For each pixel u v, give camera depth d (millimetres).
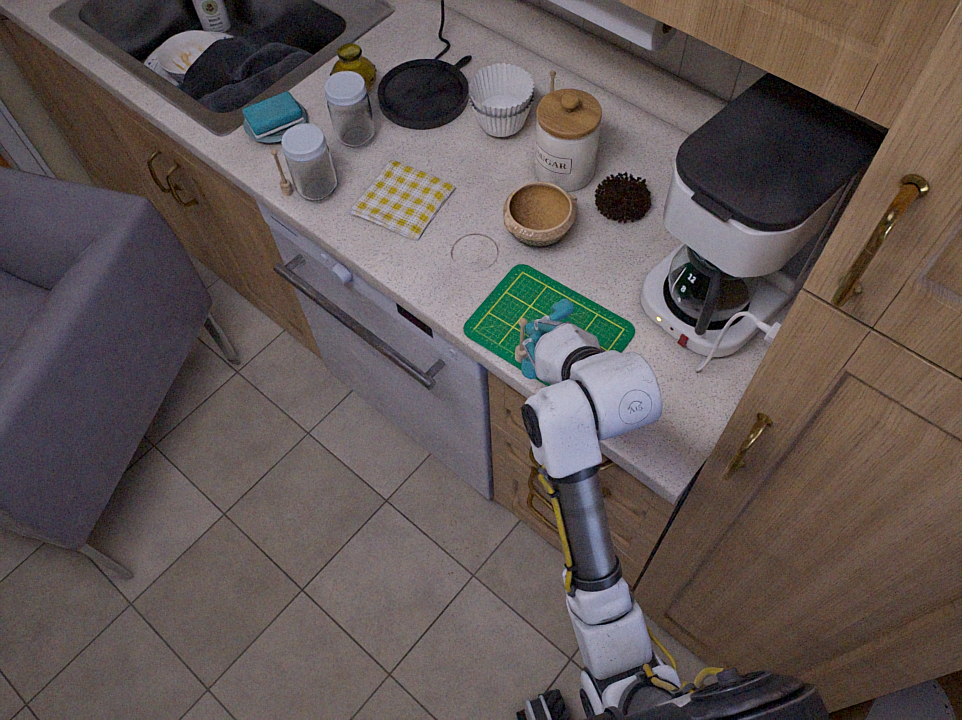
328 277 1631
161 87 1633
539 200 1400
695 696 550
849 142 1033
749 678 550
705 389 1229
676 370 1248
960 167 551
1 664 1935
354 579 2009
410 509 2099
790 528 1068
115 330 1703
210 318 2132
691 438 1188
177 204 2128
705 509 1203
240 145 1542
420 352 1562
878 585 1014
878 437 812
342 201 1457
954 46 499
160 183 1936
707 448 1179
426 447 2046
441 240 1401
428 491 2123
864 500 906
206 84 1833
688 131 1504
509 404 1461
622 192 1400
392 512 2096
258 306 2297
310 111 1583
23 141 2387
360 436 2214
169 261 1843
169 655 1931
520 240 1349
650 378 802
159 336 1866
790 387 853
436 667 1893
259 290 2161
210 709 1864
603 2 1134
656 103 1510
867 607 1074
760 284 1278
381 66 1643
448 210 1436
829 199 1013
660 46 1157
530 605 1959
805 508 1006
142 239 1735
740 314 1069
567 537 855
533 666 1886
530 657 1896
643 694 783
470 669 1888
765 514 1095
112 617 1983
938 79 520
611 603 862
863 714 1428
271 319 2429
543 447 800
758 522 1125
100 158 2377
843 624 1157
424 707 1849
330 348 2017
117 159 2233
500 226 1412
